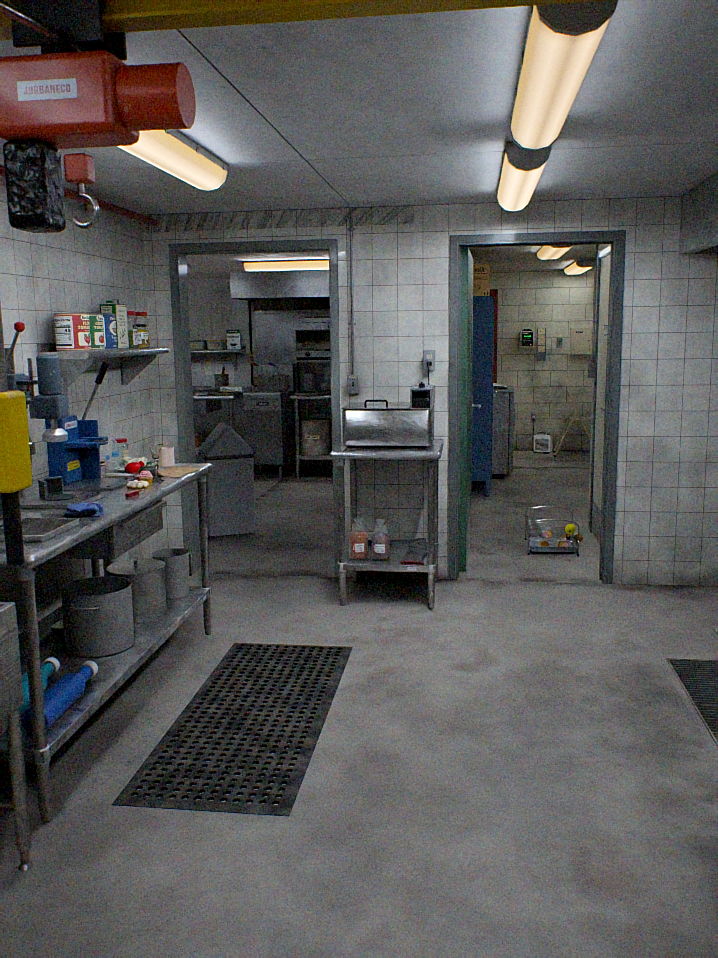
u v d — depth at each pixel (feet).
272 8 5.203
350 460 17.045
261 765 9.990
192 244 16.953
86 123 5.353
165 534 18.112
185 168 10.722
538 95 7.578
